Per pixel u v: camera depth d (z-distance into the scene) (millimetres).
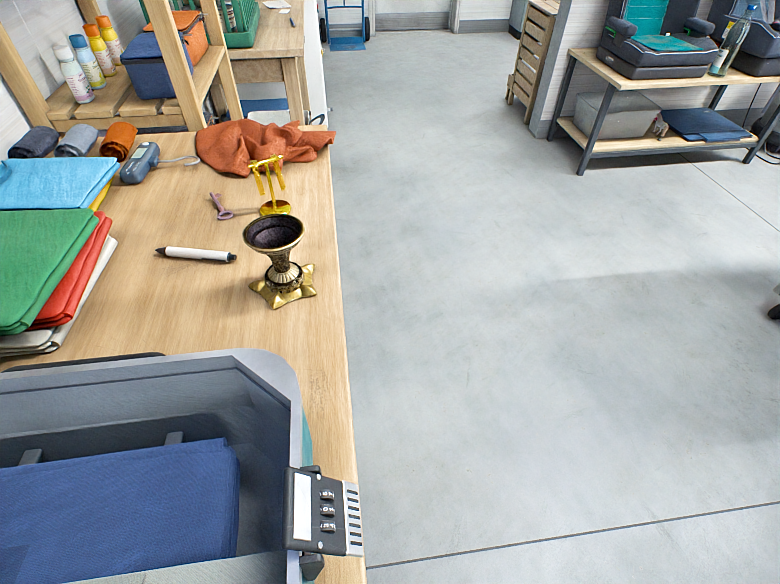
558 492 1174
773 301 1693
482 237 1976
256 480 424
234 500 383
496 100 3124
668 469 1220
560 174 2381
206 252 663
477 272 1806
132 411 428
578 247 1927
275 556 323
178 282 638
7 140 911
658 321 1616
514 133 2742
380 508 1143
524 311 1650
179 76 948
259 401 425
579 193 2244
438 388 1406
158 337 564
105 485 362
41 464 376
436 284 1754
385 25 4362
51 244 583
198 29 1218
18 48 970
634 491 1177
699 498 1165
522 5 4007
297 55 1526
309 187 826
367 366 1466
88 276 598
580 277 1787
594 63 2139
